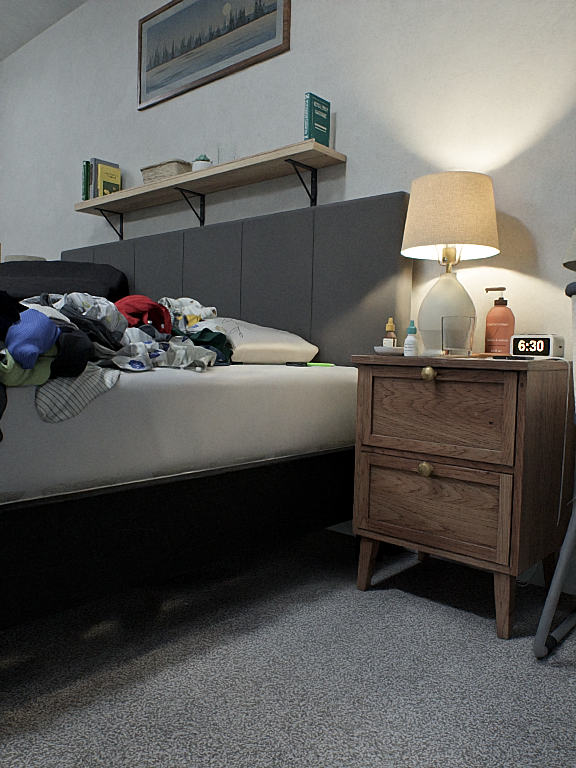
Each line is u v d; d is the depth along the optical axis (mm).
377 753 947
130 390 1226
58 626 1348
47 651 1236
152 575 1198
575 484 1605
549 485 1441
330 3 2115
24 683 1115
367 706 1075
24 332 1037
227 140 2475
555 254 1630
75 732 977
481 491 1372
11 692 1084
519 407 1307
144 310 1458
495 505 1350
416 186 1615
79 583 1079
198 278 2448
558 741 985
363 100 2031
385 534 1535
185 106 2649
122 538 1142
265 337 1873
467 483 1394
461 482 1404
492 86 1736
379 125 1991
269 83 2315
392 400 1523
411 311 1925
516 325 1704
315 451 1684
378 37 1987
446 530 1431
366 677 1172
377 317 1886
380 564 1806
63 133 3355
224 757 929
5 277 2524
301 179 2119
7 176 3831
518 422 1309
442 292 1614
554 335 1527
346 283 1962
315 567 1767
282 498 1475
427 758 938
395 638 1337
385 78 1973
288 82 2251
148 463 1264
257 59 2327
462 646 1307
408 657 1254
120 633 1325
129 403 1224
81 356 1113
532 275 1672
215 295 2382
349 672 1189
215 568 1737
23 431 1064
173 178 2427
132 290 2754
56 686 1109
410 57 1910
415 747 964
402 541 1506
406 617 1446
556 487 1480
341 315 1978
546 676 1188
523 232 1686
